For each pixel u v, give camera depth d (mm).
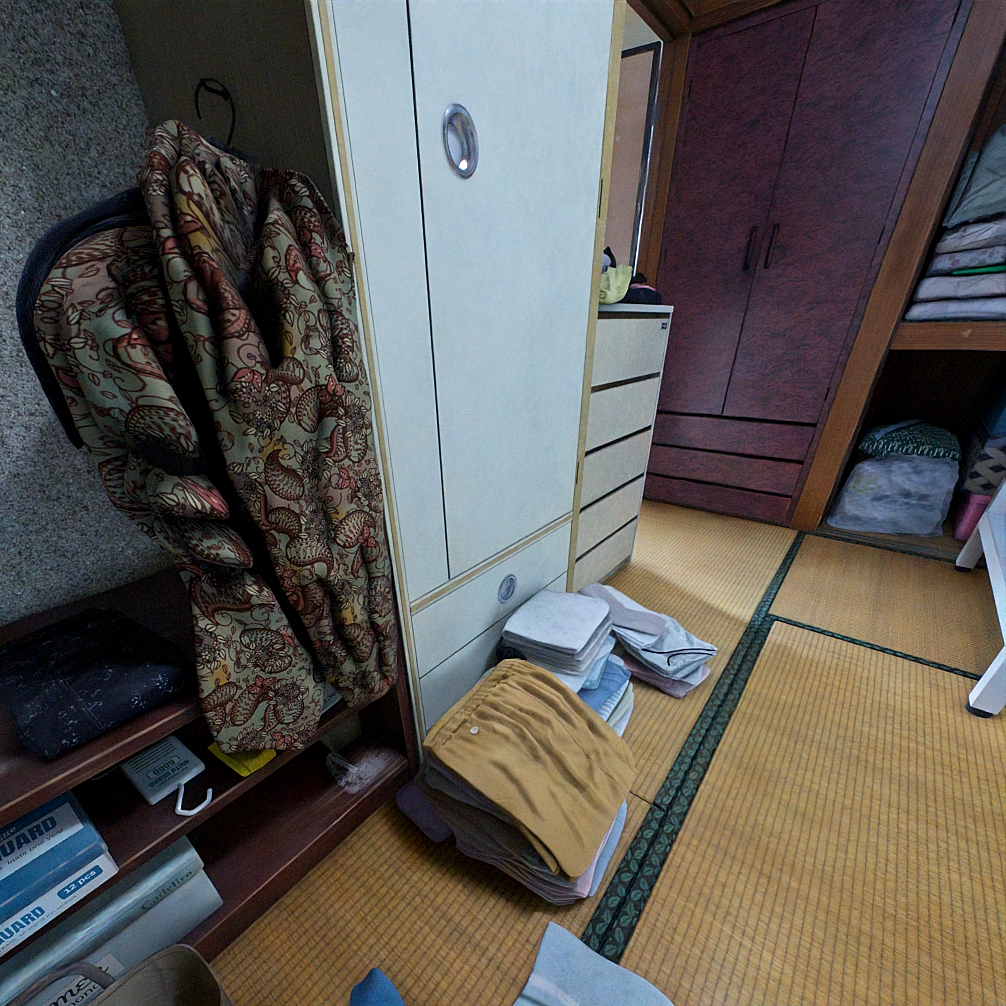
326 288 469
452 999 651
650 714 1118
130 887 589
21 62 563
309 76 459
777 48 1542
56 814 529
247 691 570
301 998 655
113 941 579
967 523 1907
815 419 1892
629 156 1864
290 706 623
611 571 1715
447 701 993
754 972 673
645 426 1504
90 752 481
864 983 659
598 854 795
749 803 908
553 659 972
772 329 1857
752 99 1627
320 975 678
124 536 798
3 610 706
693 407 2156
